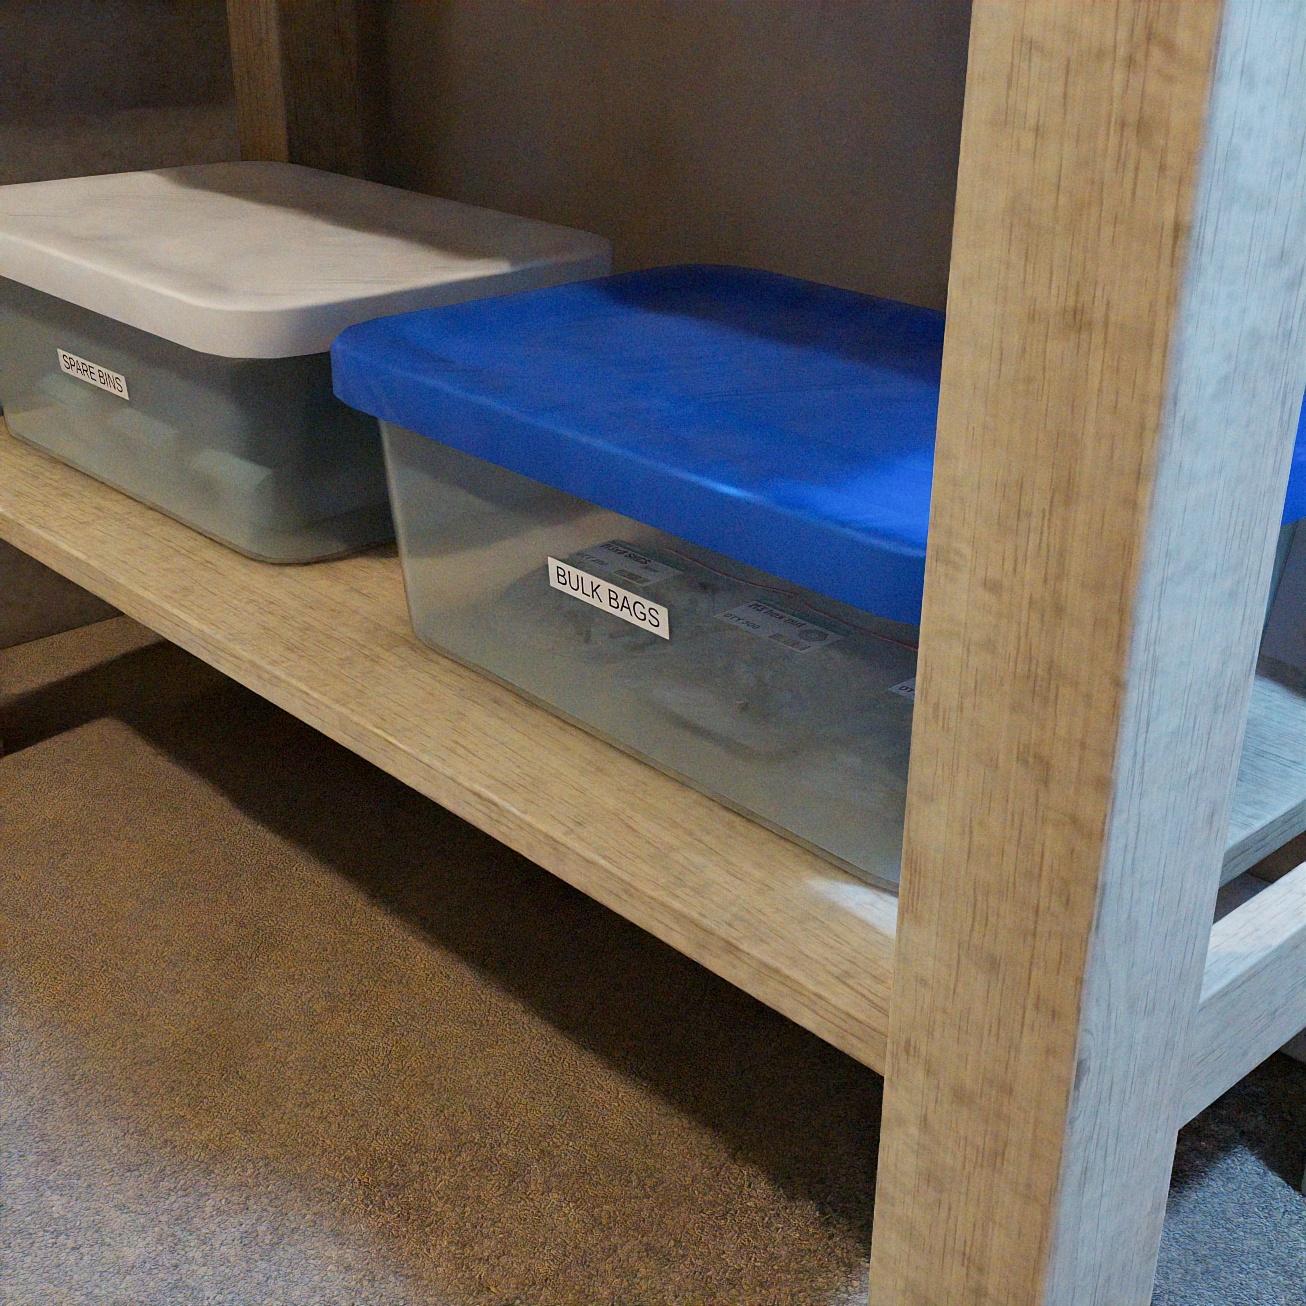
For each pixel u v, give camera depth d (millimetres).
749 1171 771
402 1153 779
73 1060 838
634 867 584
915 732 438
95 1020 866
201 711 1178
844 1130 796
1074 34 351
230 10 1121
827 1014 522
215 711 1178
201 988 891
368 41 1180
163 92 1218
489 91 1102
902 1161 488
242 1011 874
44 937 932
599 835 602
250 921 947
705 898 567
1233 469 387
